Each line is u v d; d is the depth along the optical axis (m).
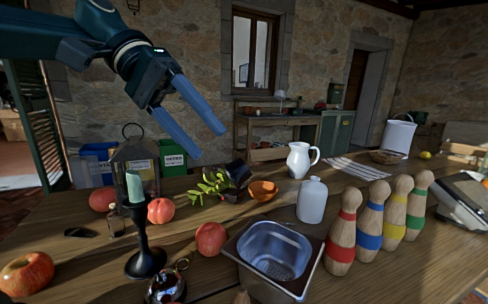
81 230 0.559
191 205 0.709
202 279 0.430
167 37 2.386
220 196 0.742
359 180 0.979
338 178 0.994
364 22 3.574
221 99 2.896
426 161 1.326
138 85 0.264
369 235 0.459
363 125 4.690
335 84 3.562
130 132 2.523
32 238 0.528
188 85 0.254
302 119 2.920
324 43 3.356
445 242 0.569
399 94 4.462
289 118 2.783
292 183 0.918
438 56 3.798
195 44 2.536
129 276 0.424
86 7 0.242
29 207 1.904
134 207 0.386
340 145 3.604
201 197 0.712
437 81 3.845
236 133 3.083
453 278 0.454
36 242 0.515
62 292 0.392
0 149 3.605
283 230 0.460
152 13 2.259
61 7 1.945
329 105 3.822
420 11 3.985
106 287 0.405
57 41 0.243
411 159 1.359
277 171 1.057
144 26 2.266
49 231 0.556
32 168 2.815
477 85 3.372
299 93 3.447
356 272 0.461
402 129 1.311
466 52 3.458
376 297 0.404
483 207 0.569
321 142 3.362
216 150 3.105
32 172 2.685
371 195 0.454
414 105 4.222
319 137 3.309
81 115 2.268
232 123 3.085
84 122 2.296
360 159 1.318
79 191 0.778
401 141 1.332
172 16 2.347
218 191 0.786
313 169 1.105
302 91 3.459
